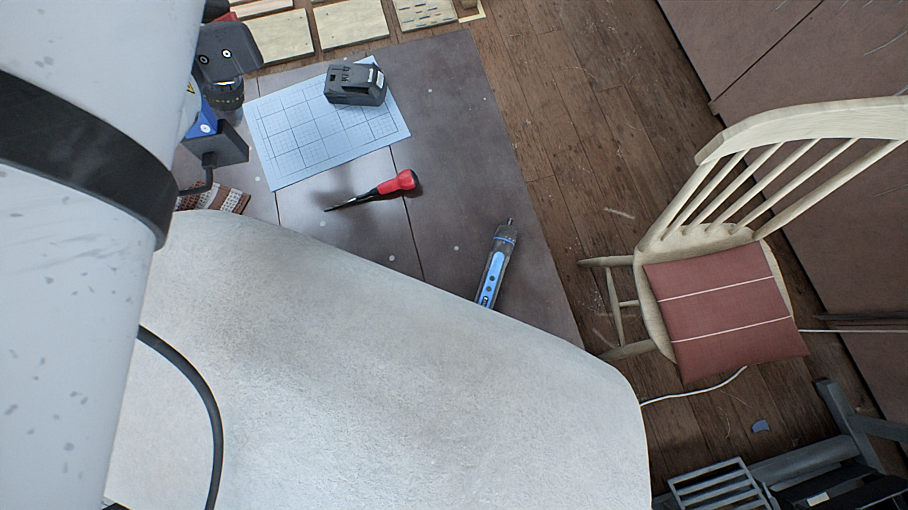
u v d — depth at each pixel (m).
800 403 1.217
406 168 0.653
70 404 0.063
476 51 0.720
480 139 0.668
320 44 1.622
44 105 0.063
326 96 0.663
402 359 0.276
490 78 1.568
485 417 0.258
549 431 0.259
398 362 0.274
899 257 1.020
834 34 1.027
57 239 0.064
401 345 0.284
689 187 0.674
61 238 0.064
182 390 0.249
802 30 1.102
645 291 0.877
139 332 0.162
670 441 1.189
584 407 0.281
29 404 0.057
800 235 1.281
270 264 0.316
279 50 1.584
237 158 0.344
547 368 0.303
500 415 0.261
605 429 0.273
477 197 0.637
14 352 0.056
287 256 0.333
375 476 0.234
